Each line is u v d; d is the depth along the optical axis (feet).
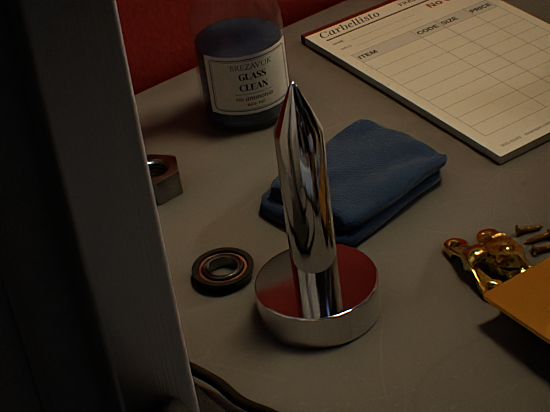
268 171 2.632
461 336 2.165
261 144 2.717
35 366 0.711
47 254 0.689
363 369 2.126
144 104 2.907
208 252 2.392
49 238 0.685
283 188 2.087
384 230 2.429
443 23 3.026
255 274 2.363
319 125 2.031
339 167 2.484
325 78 2.913
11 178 0.653
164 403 0.761
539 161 2.558
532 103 2.697
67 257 0.695
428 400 2.050
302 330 2.157
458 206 2.465
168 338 0.745
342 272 2.231
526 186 2.494
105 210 0.676
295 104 1.999
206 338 2.232
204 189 2.604
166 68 3.005
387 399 2.063
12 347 0.700
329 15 3.164
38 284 0.693
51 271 0.695
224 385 2.077
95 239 0.680
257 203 2.544
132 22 2.889
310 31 3.058
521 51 2.881
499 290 2.150
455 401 2.041
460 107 2.713
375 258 2.363
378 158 2.500
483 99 2.730
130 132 0.664
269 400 2.091
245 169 2.647
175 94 2.928
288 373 2.138
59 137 0.638
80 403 0.750
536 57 2.853
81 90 0.634
